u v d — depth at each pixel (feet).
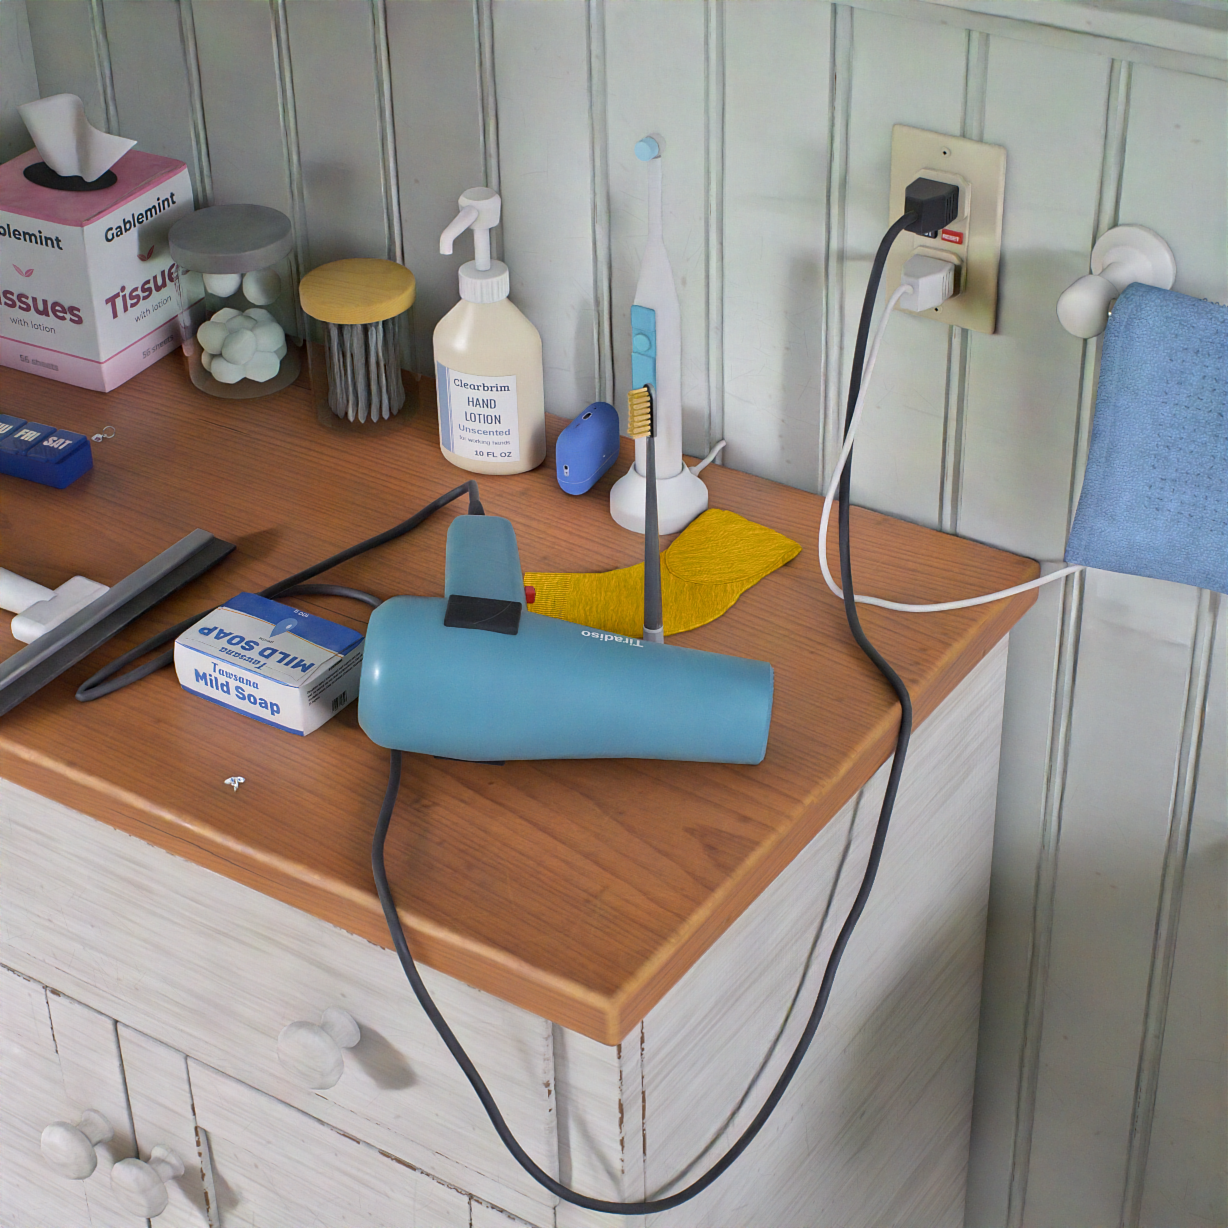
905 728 4.481
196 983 4.599
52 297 5.466
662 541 4.970
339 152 5.464
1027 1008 5.528
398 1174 4.579
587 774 4.336
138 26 5.627
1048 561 4.917
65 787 4.407
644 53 4.884
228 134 5.629
